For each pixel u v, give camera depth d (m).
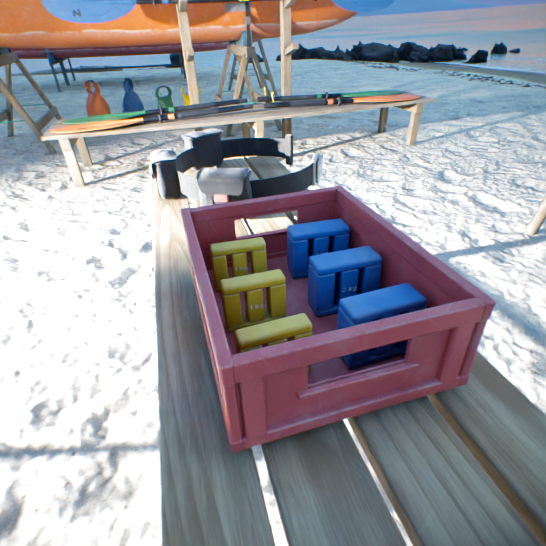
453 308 0.317
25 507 0.740
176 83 6.138
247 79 3.583
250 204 0.528
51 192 2.166
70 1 2.134
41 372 1.023
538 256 1.409
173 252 0.650
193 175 0.986
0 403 0.946
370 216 0.476
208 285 0.358
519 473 0.320
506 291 1.241
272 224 0.727
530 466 0.325
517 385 0.931
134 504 0.733
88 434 0.861
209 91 5.286
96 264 1.482
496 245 1.486
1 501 0.752
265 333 0.347
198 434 0.358
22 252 1.586
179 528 0.294
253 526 0.293
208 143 0.997
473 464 0.327
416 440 0.346
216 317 0.318
